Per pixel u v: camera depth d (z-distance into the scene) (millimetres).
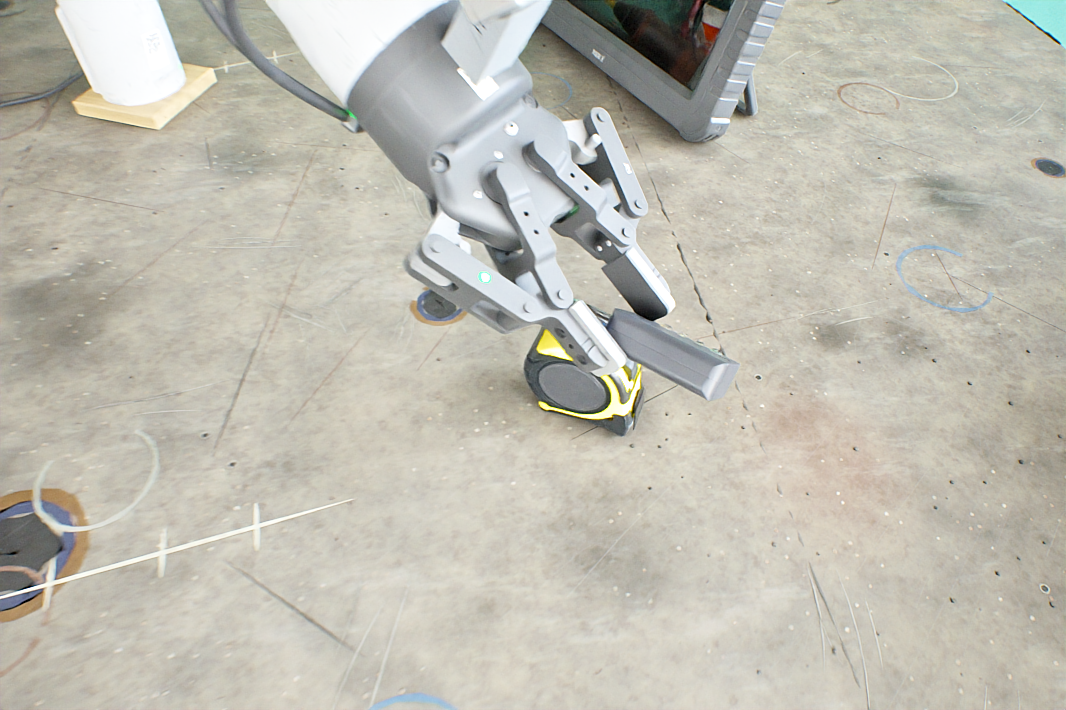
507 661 399
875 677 394
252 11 933
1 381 523
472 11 213
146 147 724
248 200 668
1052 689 389
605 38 797
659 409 515
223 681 389
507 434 499
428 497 466
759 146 736
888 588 429
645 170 705
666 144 736
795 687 391
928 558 441
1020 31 934
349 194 675
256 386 524
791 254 627
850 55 873
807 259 623
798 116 777
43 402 511
